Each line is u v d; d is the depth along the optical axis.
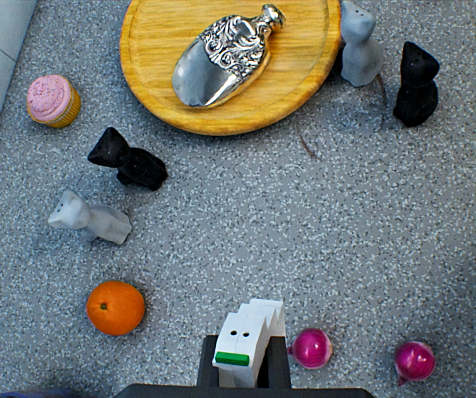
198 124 0.561
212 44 0.552
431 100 0.511
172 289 0.567
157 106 0.576
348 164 0.555
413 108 0.507
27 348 0.590
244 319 0.252
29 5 0.691
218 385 0.237
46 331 0.589
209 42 0.554
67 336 0.582
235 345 0.239
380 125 0.556
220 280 0.558
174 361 0.549
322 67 0.544
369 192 0.543
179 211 0.585
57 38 0.681
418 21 0.573
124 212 0.600
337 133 0.565
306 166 0.565
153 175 0.578
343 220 0.543
